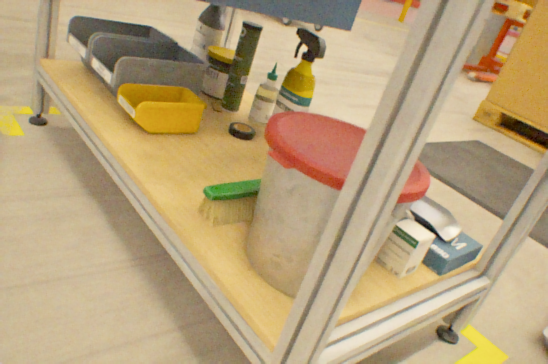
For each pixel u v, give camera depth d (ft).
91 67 3.991
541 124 9.420
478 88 14.940
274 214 2.120
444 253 2.808
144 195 2.712
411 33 1.351
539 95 9.407
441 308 2.645
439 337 3.325
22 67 5.414
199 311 2.862
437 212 3.106
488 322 3.667
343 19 3.570
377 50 15.806
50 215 3.243
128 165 2.860
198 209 2.625
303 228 2.035
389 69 13.051
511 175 7.313
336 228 1.620
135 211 3.580
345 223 1.628
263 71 8.612
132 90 3.414
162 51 3.988
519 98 9.694
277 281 2.216
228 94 4.164
